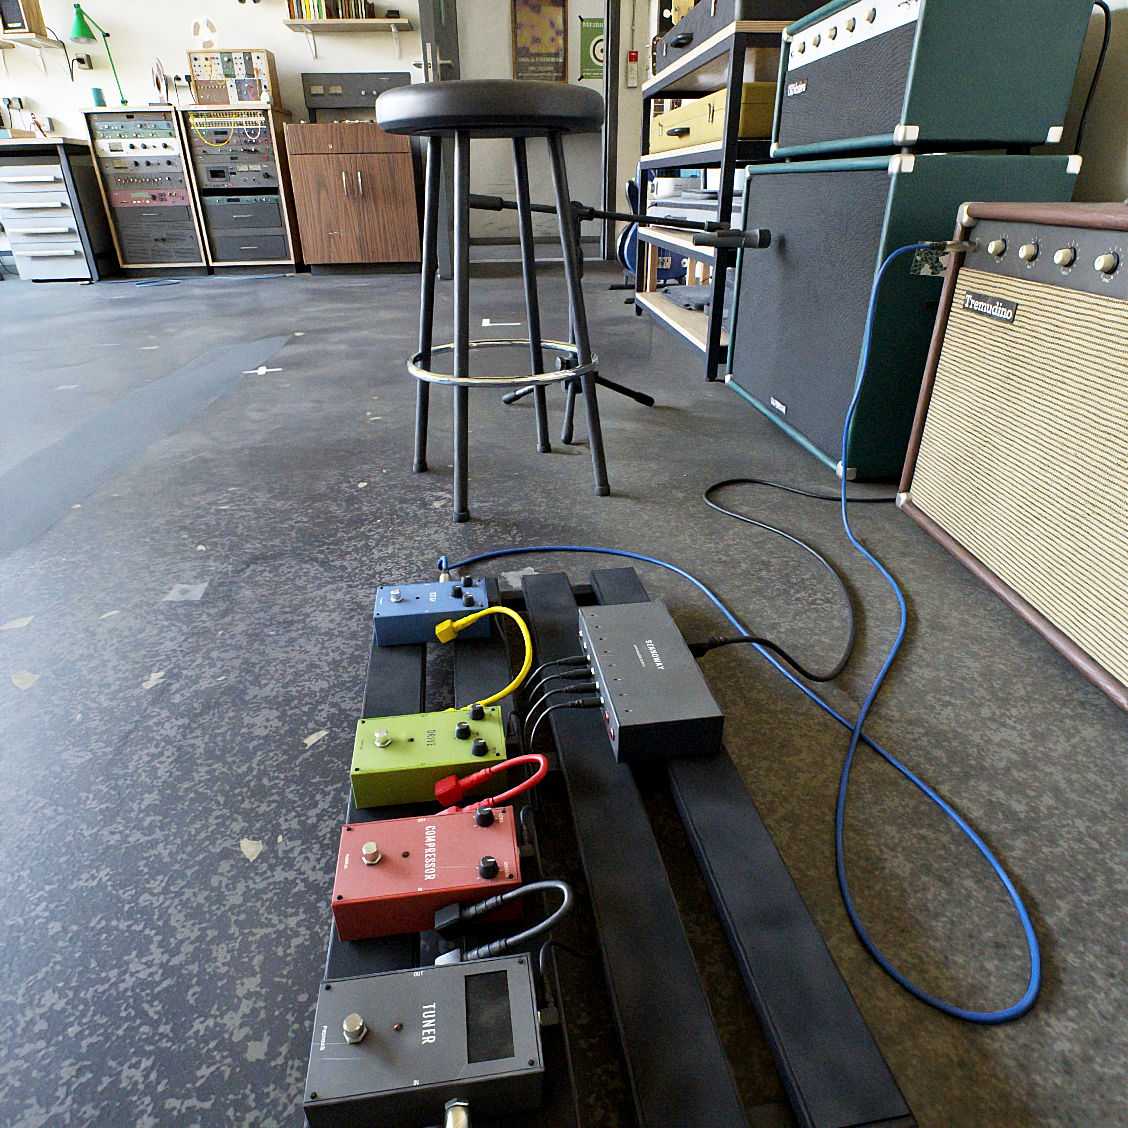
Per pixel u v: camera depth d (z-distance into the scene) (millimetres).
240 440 1560
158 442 1555
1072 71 1035
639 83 4666
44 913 541
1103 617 747
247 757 690
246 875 571
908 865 573
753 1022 467
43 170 4121
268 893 557
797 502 1225
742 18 1638
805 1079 395
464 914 456
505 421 1660
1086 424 765
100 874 573
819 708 746
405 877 470
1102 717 727
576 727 656
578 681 717
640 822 558
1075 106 1221
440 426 1632
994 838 595
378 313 3099
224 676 806
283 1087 435
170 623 905
